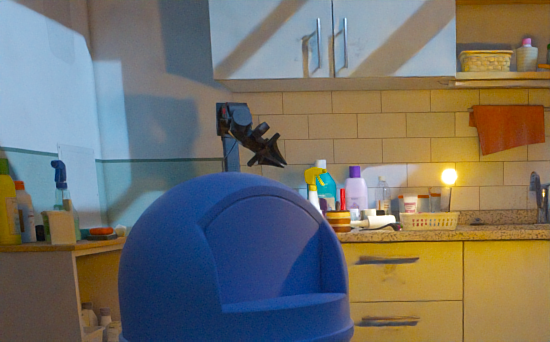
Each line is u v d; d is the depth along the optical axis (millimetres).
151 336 1236
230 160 2496
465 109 2811
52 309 1989
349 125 2816
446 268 2370
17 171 2213
